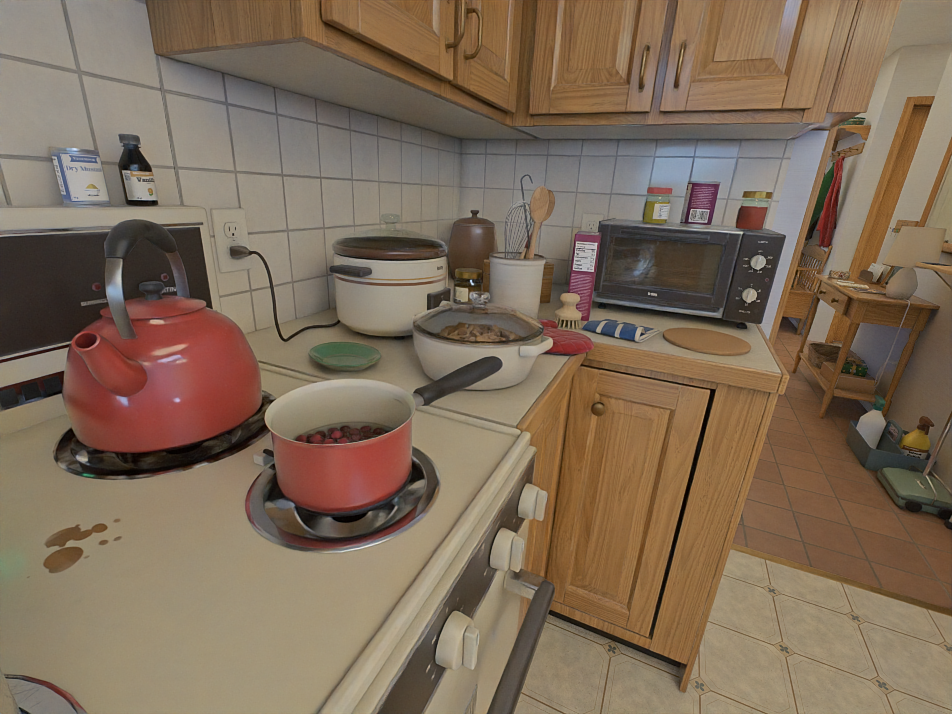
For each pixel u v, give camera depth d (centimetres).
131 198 63.9
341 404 52.0
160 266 66.7
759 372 85.0
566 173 147.3
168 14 64.0
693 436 96.3
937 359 228.6
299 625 32.5
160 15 64.7
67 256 56.3
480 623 49.2
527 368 71.5
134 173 63.0
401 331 88.9
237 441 59.4
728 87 98.7
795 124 99.3
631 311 125.1
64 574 35.7
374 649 30.4
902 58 354.9
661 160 135.1
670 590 109.8
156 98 68.7
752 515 186.1
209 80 75.4
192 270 71.3
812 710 114.9
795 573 157.6
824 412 273.8
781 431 256.9
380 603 34.5
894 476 205.6
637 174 138.9
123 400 46.6
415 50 74.0
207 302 74.6
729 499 97.1
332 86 84.0
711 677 121.7
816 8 89.3
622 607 117.7
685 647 112.8
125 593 34.3
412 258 84.4
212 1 60.3
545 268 125.9
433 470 50.8
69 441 52.9
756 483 207.6
